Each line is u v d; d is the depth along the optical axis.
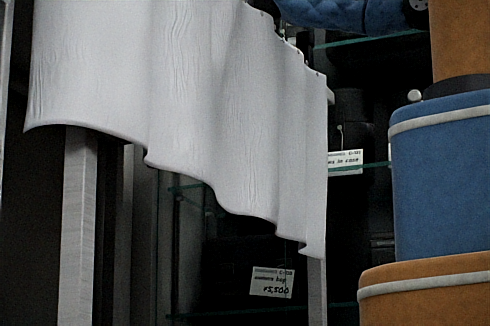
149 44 1.099
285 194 1.501
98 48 1.036
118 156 1.898
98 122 1.020
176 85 1.190
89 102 1.018
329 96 1.774
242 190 1.359
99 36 1.040
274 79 1.445
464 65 1.245
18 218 1.662
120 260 1.860
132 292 1.975
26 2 1.402
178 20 1.218
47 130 1.773
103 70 1.035
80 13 1.039
